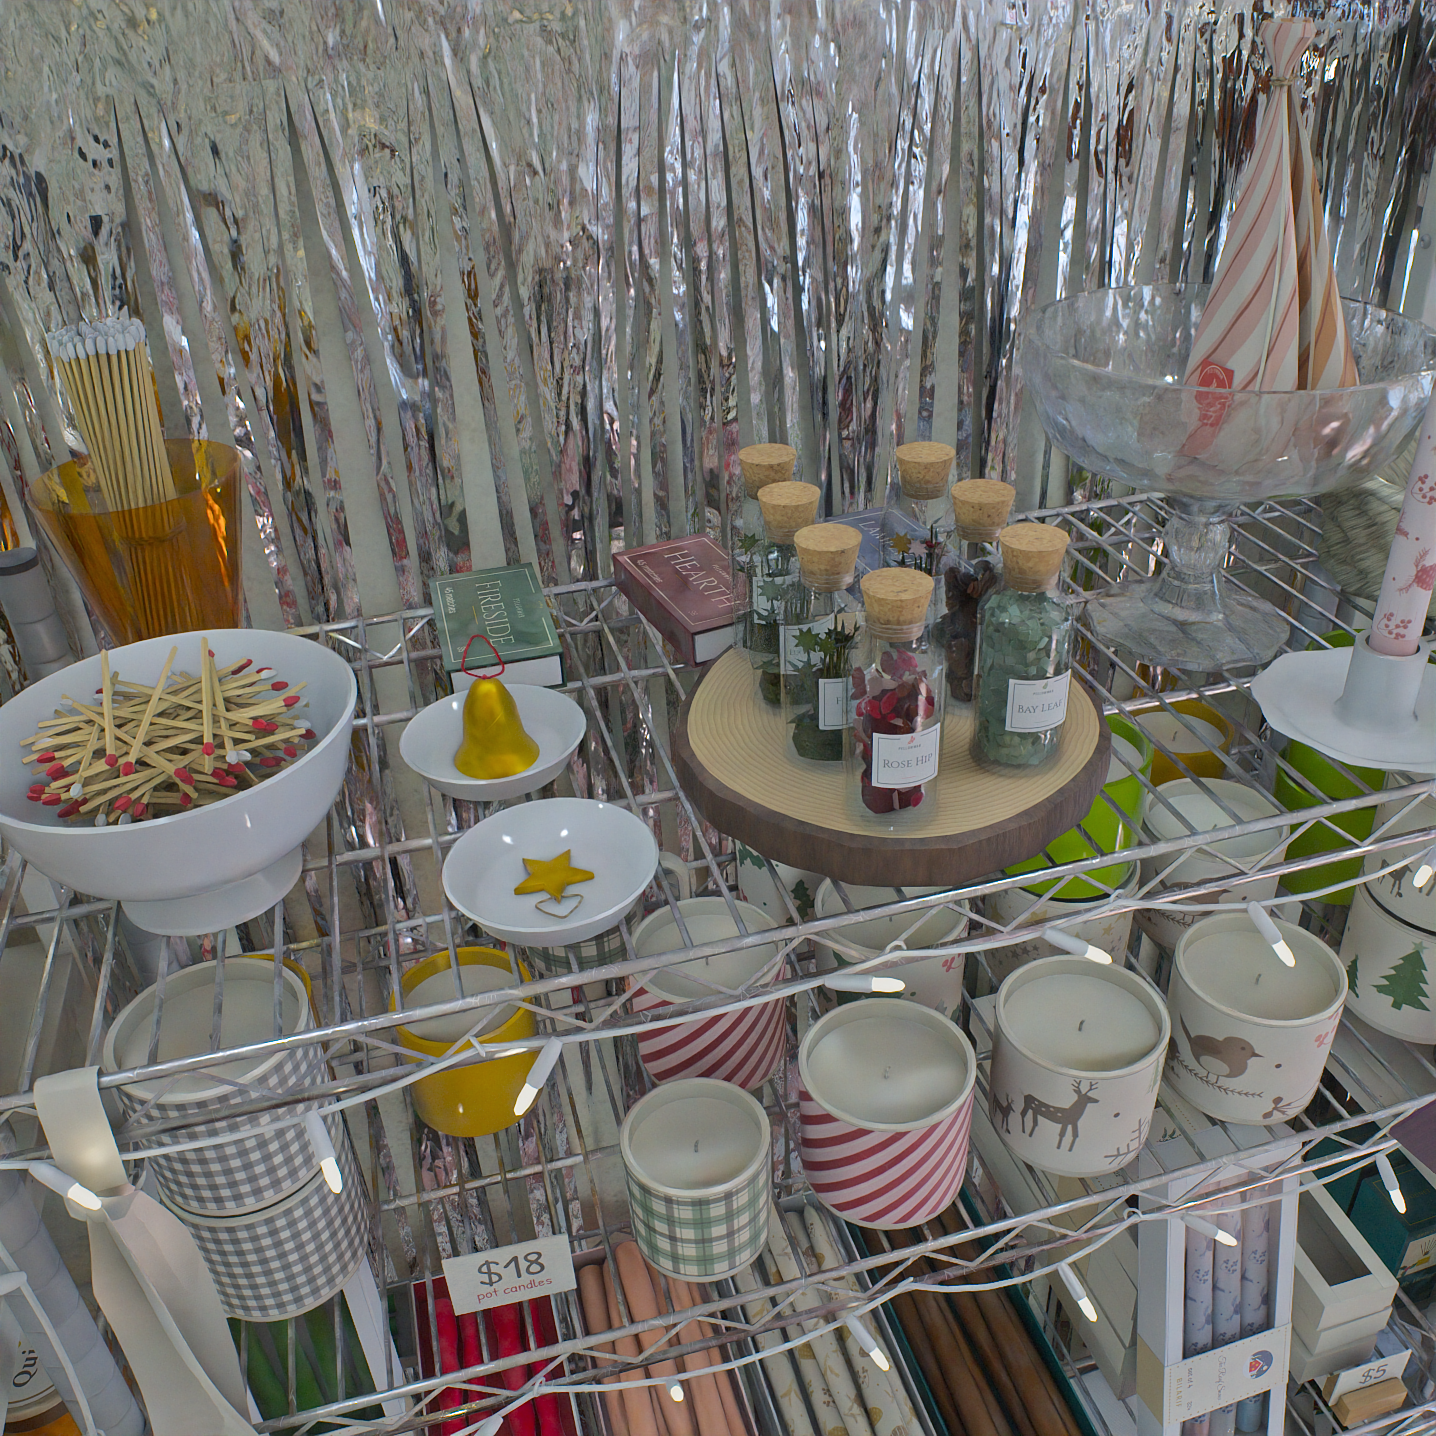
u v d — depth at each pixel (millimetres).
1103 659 1014
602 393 800
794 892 848
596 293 759
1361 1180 1245
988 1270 1046
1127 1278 910
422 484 782
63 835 465
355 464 780
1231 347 624
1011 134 776
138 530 622
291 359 730
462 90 686
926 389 845
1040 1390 940
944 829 540
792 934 529
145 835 469
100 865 479
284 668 590
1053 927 560
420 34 668
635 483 826
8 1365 571
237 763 505
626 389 803
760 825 558
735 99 725
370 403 758
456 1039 715
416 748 635
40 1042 720
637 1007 740
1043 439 901
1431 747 607
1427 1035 753
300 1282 629
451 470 791
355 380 748
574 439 798
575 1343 628
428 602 828
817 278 792
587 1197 1163
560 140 711
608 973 513
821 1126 650
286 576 793
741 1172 620
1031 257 820
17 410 713
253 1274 616
